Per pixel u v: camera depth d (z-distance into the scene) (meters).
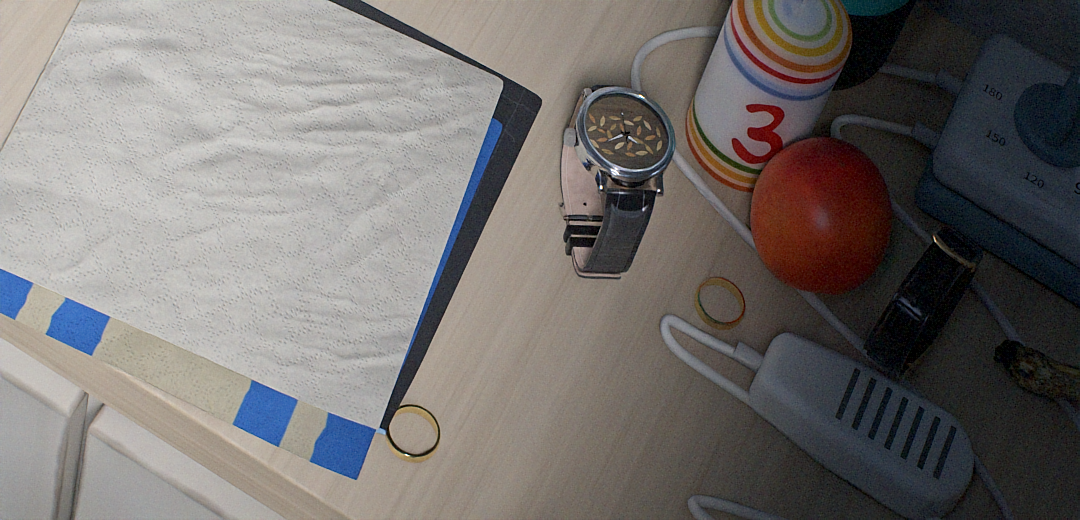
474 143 0.934
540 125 0.954
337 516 0.837
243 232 0.884
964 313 0.956
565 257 0.921
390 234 0.900
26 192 0.869
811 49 0.909
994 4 1.046
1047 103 0.962
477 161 0.931
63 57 0.907
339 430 0.848
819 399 0.886
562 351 0.896
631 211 0.880
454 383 0.876
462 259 0.905
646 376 0.900
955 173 0.951
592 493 0.865
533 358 0.891
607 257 0.897
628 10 1.000
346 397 0.854
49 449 0.880
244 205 0.890
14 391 0.866
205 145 0.901
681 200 0.951
